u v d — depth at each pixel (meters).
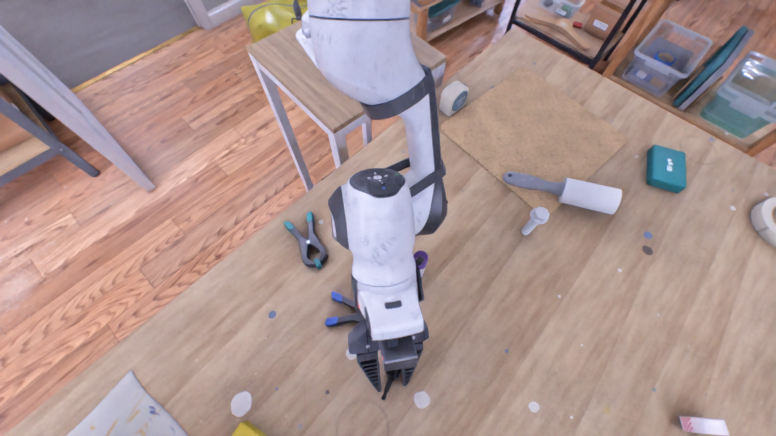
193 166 1.765
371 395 0.544
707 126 1.728
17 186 1.692
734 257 0.663
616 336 0.592
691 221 0.698
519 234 0.677
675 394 0.553
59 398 0.534
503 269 0.644
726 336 0.595
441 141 0.780
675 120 0.822
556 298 0.620
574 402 0.545
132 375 0.550
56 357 1.344
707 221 0.698
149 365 0.558
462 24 2.334
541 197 0.714
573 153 0.768
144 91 1.998
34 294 1.453
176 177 1.733
